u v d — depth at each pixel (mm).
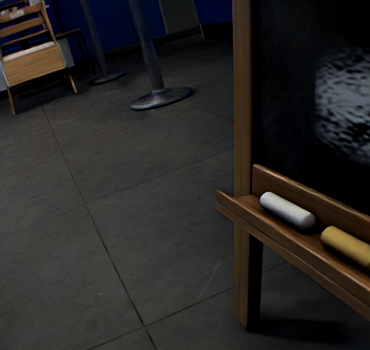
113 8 5020
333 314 621
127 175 1366
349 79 380
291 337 603
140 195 1200
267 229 441
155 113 2016
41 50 3100
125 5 5058
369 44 349
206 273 801
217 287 755
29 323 780
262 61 507
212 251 863
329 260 359
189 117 1806
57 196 1353
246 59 524
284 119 486
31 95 3989
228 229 924
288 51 457
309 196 453
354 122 384
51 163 1705
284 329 621
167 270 840
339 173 414
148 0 5134
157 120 1890
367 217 380
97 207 1197
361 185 388
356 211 394
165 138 1620
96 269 904
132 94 2607
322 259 363
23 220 1244
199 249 881
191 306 725
